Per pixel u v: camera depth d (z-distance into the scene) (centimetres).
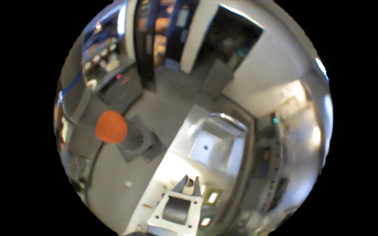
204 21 102.4
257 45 98.4
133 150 53.8
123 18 29.7
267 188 82.0
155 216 5.5
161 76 207.8
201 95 217.5
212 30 331.0
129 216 47.4
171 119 165.1
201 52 274.3
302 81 66.1
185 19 102.0
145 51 95.4
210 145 96.3
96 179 57.1
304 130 86.4
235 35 341.5
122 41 64.5
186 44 161.4
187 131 70.4
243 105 233.7
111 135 22.7
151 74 133.7
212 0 51.4
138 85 129.5
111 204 44.0
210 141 98.6
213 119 83.8
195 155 86.3
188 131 70.7
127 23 43.1
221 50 469.6
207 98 219.2
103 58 69.8
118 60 79.9
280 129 133.1
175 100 187.2
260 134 194.7
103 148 95.2
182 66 219.6
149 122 148.8
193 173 56.6
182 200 8.7
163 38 351.7
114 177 82.1
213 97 209.3
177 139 65.0
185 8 77.7
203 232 26.7
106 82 63.6
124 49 77.2
